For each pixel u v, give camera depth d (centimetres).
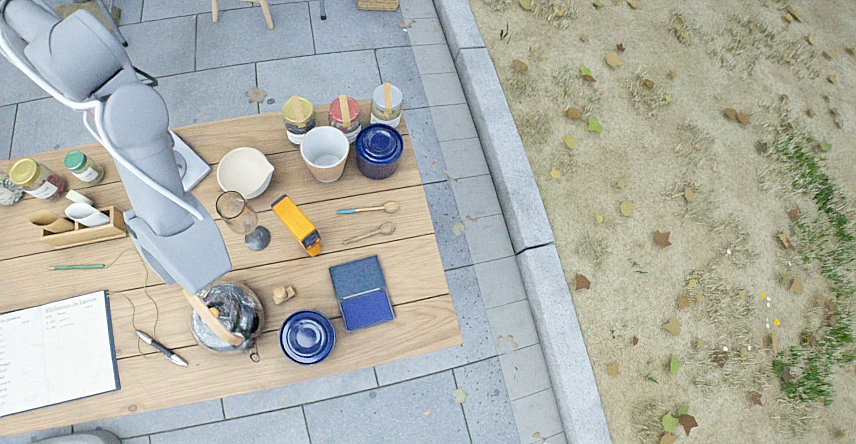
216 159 88.0
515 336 165.6
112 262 75.9
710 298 168.7
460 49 195.5
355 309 83.2
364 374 149.5
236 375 75.2
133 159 37.5
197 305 62.6
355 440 141.0
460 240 174.2
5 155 142.7
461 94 198.1
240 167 86.9
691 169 186.6
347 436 140.9
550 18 208.4
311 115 83.3
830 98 212.5
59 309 69.9
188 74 172.7
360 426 143.0
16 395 63.0
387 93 87.8
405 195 94.7
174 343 74.3
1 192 69.3
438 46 205.3
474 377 157.3
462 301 166.1
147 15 178.2
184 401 71.3
